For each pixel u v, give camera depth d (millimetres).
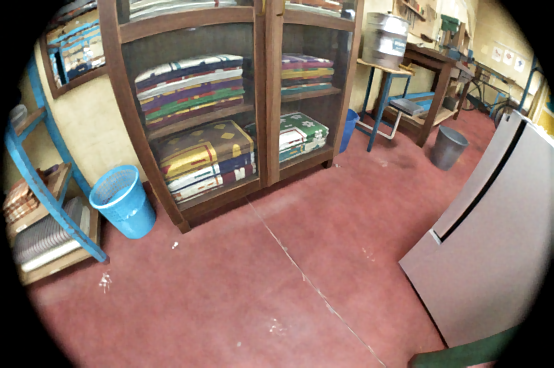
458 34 1694
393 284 676
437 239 538
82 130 583
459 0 1581
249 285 687
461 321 382
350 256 788
